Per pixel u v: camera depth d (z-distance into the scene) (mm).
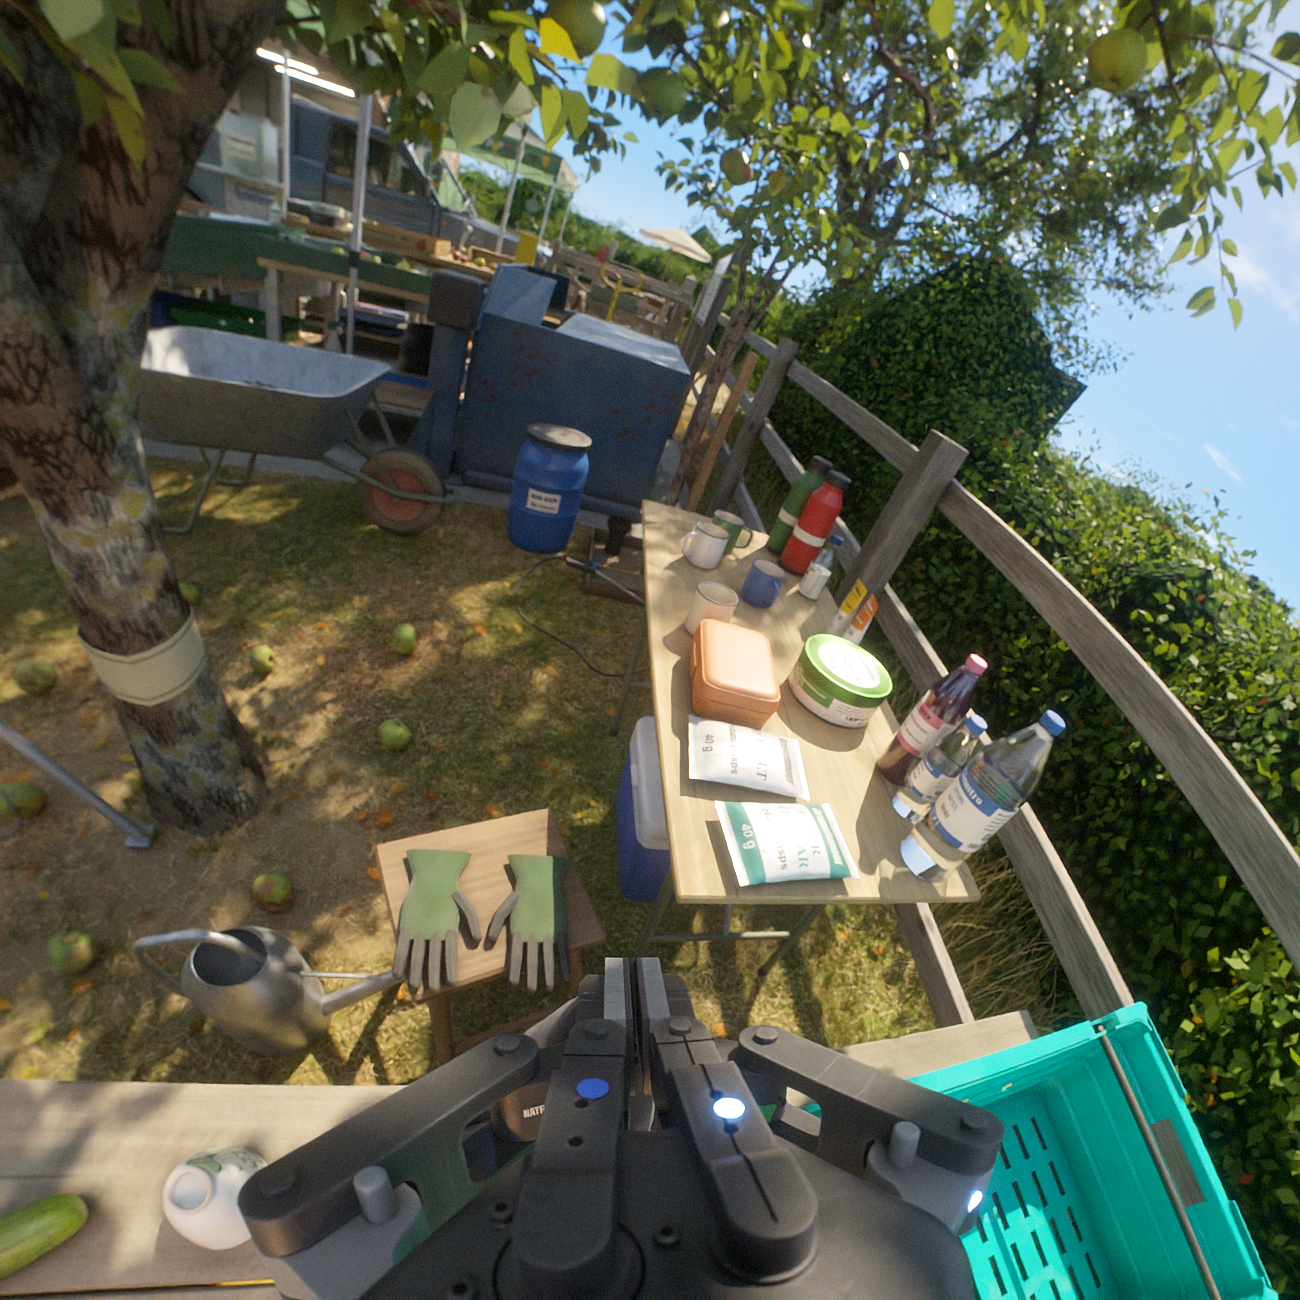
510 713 1564
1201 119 1988
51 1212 166
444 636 1620
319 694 1238
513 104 230
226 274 1325
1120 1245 552
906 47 1797
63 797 707
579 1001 127
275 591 1344
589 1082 83
